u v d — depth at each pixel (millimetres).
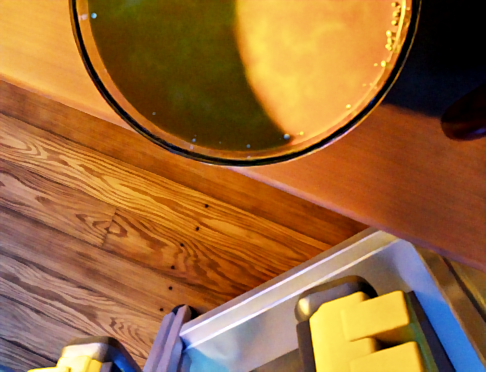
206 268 1161
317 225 1104
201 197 1144
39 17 368
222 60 215
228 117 217
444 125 293
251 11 210
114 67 223
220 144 219
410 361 112
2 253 1247
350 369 118
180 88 219
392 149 334
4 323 1269
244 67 213
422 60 324
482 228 329
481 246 330
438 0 318
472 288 657
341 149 340
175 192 1153
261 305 1003
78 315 1231
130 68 222
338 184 343
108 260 1201
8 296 1258
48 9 366
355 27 203
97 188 1185
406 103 329
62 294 1232
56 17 365
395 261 935
